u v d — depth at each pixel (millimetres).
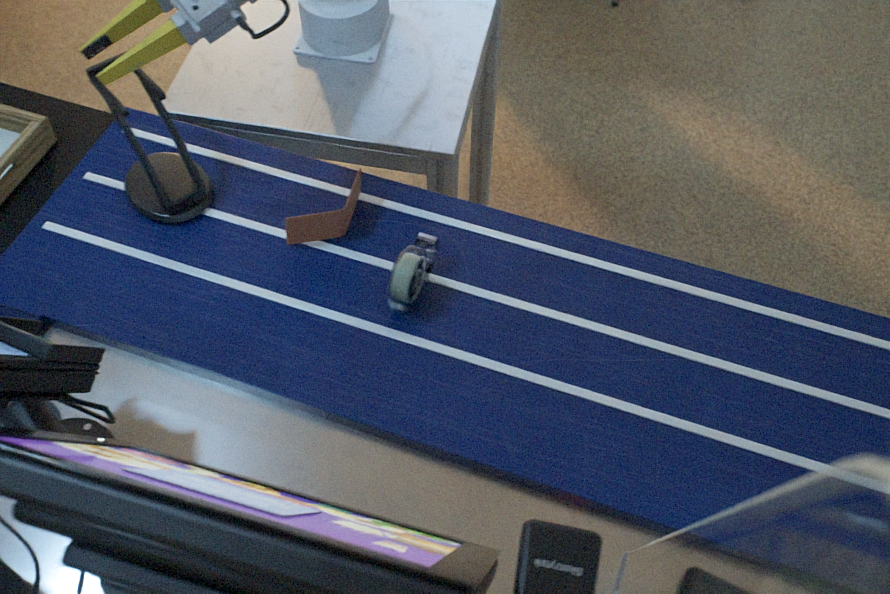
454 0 1431
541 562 694
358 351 1008
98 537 588
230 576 572
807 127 2542
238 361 999
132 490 547
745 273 2236
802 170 2444
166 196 1084
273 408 988
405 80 1319
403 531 749
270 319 1033
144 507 540
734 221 2336
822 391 979
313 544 528
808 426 956
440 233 1109
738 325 1032
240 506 606
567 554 698
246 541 528
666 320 1035
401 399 972
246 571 528
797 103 2600
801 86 2643
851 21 2823
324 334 1021
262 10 1413
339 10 1293
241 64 1337
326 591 518
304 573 521
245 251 1091
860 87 2642
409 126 1262
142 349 1009
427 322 1032
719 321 1035
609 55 2720
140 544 583
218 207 1132
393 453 957
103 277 1066
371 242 1100
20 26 2782
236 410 986
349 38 1315
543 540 704
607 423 957
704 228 2321
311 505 754
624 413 964
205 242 1099
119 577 585
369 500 926
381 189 1152
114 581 587
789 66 2695
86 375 857
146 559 584
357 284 1063
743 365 1000
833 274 2236
